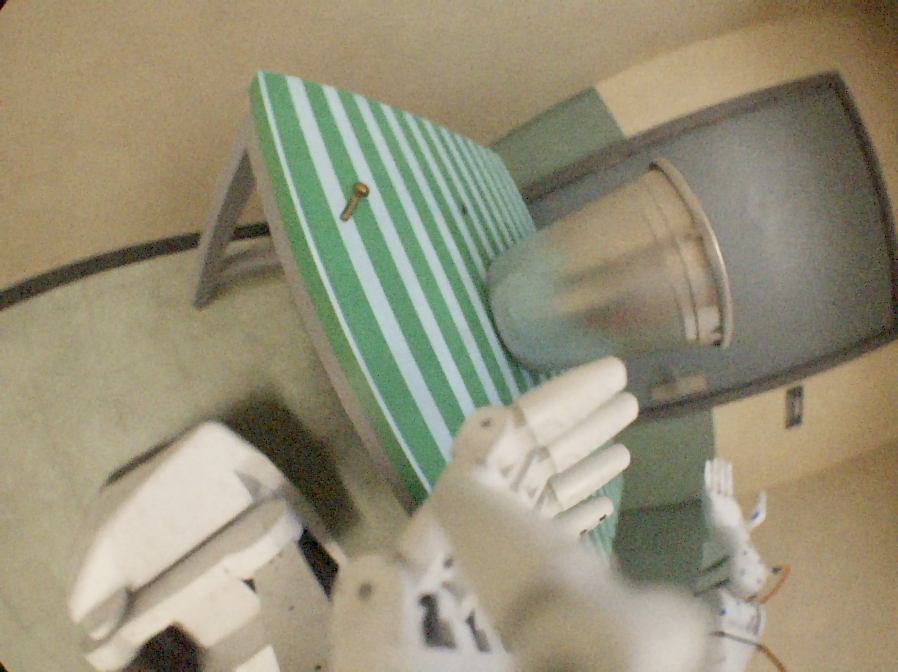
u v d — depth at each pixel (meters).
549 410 0.067
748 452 0.831
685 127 0.646
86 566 0.131
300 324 0.978
